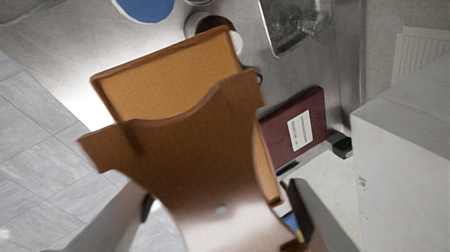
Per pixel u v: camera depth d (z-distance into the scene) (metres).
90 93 0.376
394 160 0.167
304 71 0.525
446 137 0.141
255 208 0.099
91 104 0.384
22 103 1.146
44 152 1.287
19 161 1.264
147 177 0.085
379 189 0.205
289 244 0.109
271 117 0.534
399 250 0.240
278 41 0.460
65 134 1.282
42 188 1.378
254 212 0.099
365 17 0.443
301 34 0.463
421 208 0.174
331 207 1.558
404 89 0.175
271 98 0.525
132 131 0.078
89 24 0.335
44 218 1.473
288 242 0.109
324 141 0.671
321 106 0.576
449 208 0.152
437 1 0.353
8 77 1.083
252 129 0.086
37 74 0.340
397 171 0.172
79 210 1.540
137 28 0.358
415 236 0.201
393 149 0.162
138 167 0.083
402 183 0.175
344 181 1.733
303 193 0.109
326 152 1.961
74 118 1.260
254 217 0.100
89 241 0.072
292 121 0.561
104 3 0.330
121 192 0.093
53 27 0.323
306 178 1.860
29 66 0.333
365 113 0.173
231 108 0.077
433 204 0.161
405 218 0.198
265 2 0.413
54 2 0.306
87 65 0.357
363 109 0.177
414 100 0.165
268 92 0.514
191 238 0.098
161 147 0.082
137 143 0.080
